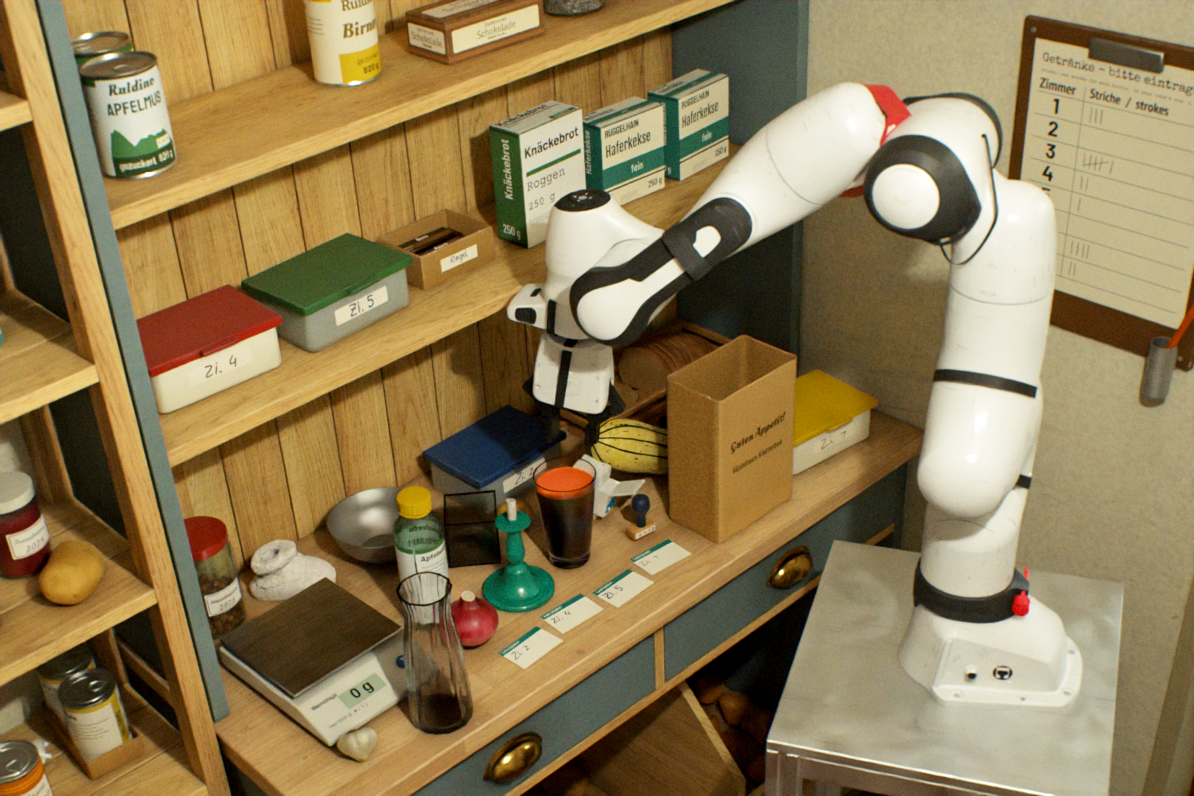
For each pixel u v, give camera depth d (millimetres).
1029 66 1921
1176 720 2198
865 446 2321
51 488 1886
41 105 1409
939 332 2244
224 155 1653
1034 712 1773
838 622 1945
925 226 1479
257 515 2167
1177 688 2172
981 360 1571
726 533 2139
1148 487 2070
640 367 2478
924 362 2292
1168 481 2040
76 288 1511
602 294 1708
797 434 2236
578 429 2419
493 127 2024
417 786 1827
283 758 1850
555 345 1899
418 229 2083
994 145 1540
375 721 1892
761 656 2869
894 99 1550
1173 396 1978
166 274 1909
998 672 1788
